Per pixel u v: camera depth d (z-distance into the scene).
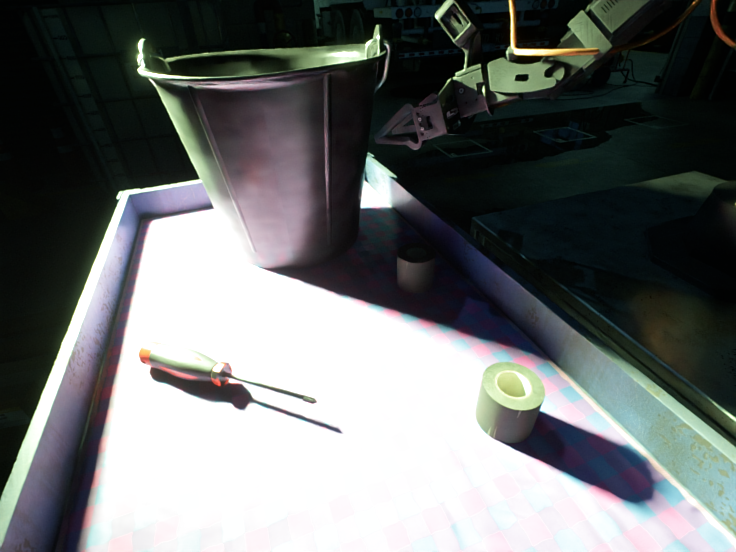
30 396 1.041
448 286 0.513
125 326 0.479
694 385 0.333
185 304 0.509
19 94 3.186
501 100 0.434
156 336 0.461
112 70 2.938
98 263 0.504
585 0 6.911
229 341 0.448
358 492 0.302
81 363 0.386
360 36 6.064
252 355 0.428
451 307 0.478
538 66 0.396
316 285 0.530
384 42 0.496
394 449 0.330
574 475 0.305
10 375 1.084
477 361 0.405
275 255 0.544
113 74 2.952
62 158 3.000
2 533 0.242
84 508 0.302
